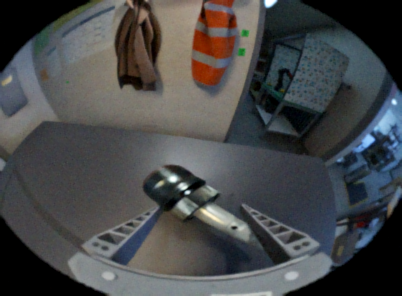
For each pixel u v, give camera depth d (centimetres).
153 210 9.5
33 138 24.7
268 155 24.8
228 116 76.6
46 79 47.8
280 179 20.0
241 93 59.1
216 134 94.0
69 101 80.0
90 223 11.1
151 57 41.8
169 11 17.2
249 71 46.1
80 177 17.6
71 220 10.1
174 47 40.3
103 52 39.4
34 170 15.0
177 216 8.7
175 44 38.5
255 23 19.8
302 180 19.4
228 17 15.7
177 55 44.7
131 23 18.6
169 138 27.5
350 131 60.7
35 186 11.8
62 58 32.9
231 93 61.3
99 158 21.8
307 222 11.8
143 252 9.1
